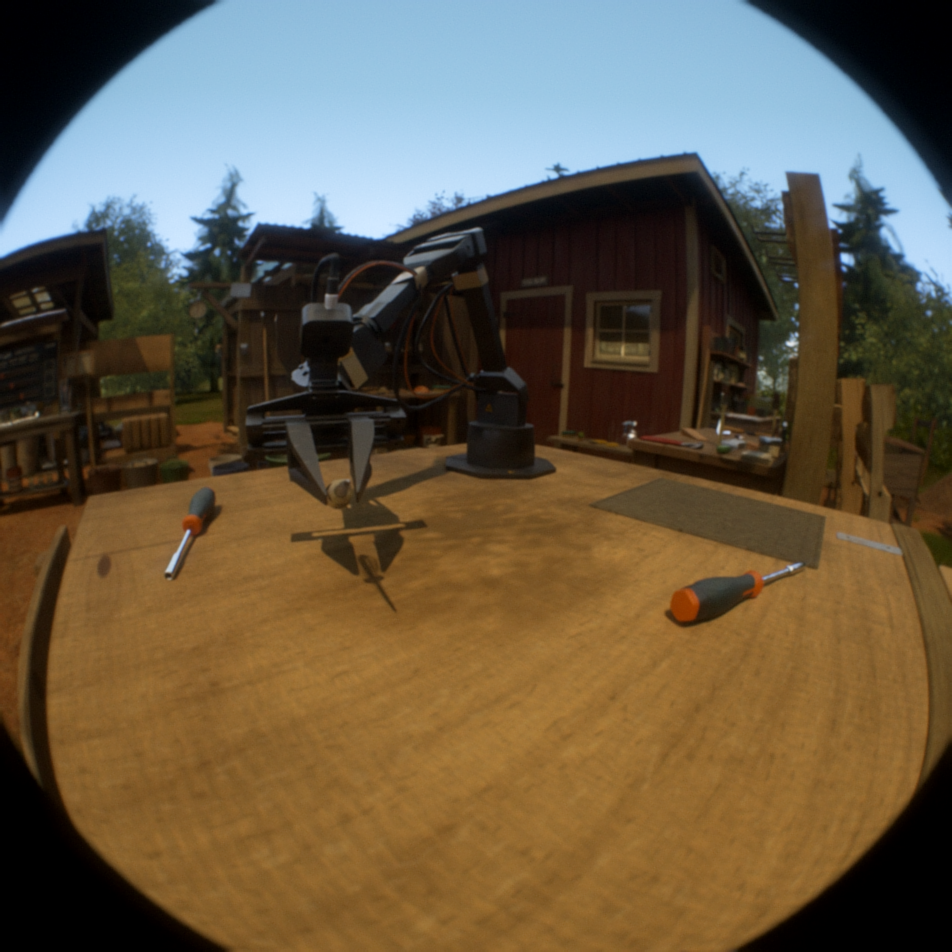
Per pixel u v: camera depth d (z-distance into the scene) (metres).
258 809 0.132
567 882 0.111
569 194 4.032
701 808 0.139
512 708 0.222
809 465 0.711
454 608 0.331
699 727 0.195
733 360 4.157
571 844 0.131
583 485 0.726
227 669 0.225
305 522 0.496
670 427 4.004
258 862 0.103
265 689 0.215
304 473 0.342
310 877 0.103
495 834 0.138
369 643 0.277
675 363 3.860
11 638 0.941
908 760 0.097
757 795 0.137
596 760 0.181
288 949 0.058
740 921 0.061
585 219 4.260
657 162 2.952
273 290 3.562
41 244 2.424
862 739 0.143
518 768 0.178
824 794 0.118
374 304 0.521
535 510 0.584
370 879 0.109
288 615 0.299
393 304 0.525
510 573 0.396
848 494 1.153
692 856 0.112
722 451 1.459
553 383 4.873
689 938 0.064
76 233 2.853
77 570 0.293
